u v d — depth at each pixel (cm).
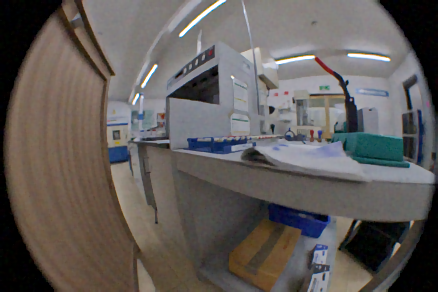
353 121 16.1
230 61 59.3
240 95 67.4
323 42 115.2
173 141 35.8
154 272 45.5
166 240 78.0
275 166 14.4
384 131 125.3
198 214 49.7
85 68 20.9
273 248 37.7
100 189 38.9
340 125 28.3
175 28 103.4
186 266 55.8
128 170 270.4
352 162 9.1
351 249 32.9
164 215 66.6
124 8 46.3
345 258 32.5
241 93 68.0
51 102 8.8
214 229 58.0
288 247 36.1
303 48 155.3
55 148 12.6
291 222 60.6
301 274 29.5
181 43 167.4
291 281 27.7
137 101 427.5
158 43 126.8
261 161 17.5
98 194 36.0
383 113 119.3
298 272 31.3
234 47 191.5
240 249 39.6
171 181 46.6
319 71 222.4
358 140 11.8
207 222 54.0
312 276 20.2
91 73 26.5
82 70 19.5
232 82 61.6
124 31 86.6
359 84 160.6
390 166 6.5
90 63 23.0
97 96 37.2
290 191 13.5
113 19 53.8
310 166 11.9
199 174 26.4
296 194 13.0
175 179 36.0
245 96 71.2
